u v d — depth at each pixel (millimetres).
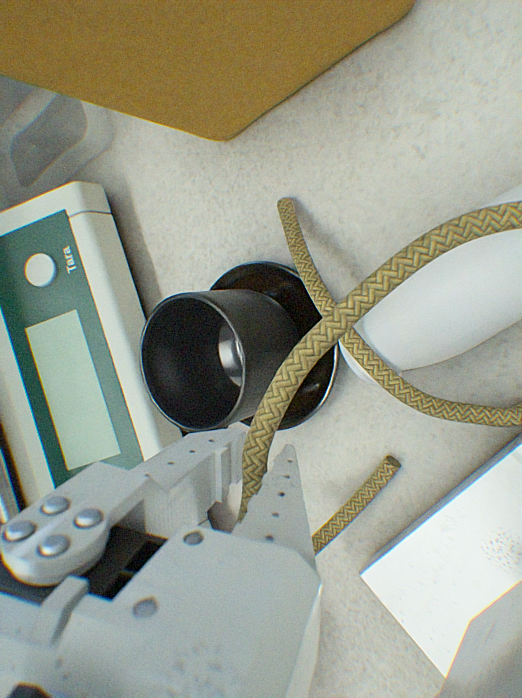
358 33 231
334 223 265
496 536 225
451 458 247
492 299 188
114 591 110
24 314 323
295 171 273
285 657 93
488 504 225
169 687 83
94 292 315
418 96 234
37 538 110
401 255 159
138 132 330
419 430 254
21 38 173
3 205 422
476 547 230
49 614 98
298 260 245
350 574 287
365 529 278
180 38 199
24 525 112
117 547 118
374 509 273
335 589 294
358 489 277
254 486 169
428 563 244
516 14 209
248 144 286
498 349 229
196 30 197
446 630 243
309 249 274
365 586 283
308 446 291
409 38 233
